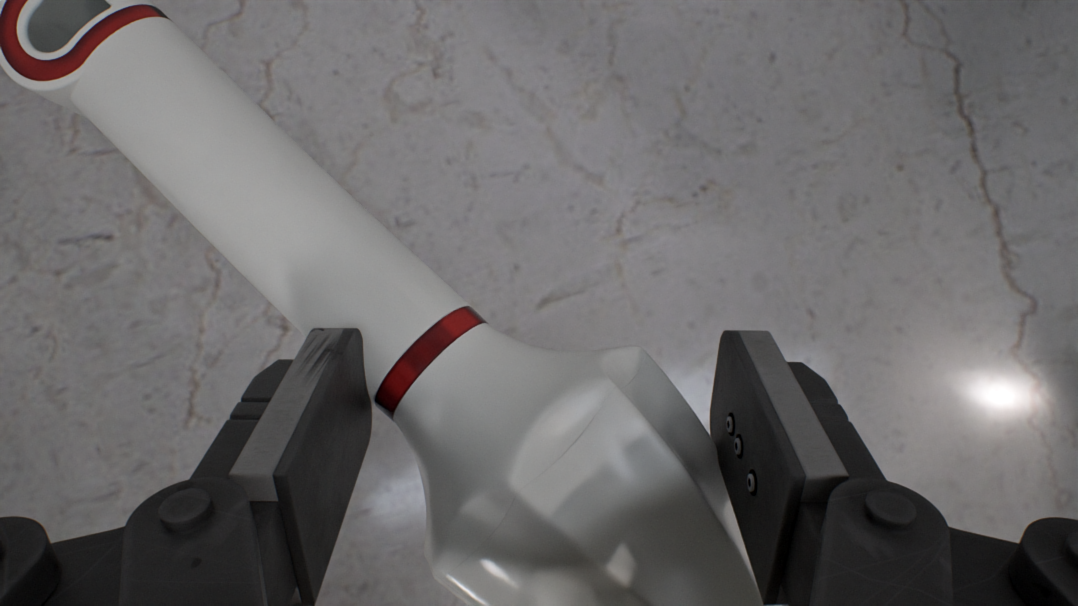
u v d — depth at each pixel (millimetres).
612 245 289
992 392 287
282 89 292
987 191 295
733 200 292
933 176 295
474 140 292
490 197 290
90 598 71
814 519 83
